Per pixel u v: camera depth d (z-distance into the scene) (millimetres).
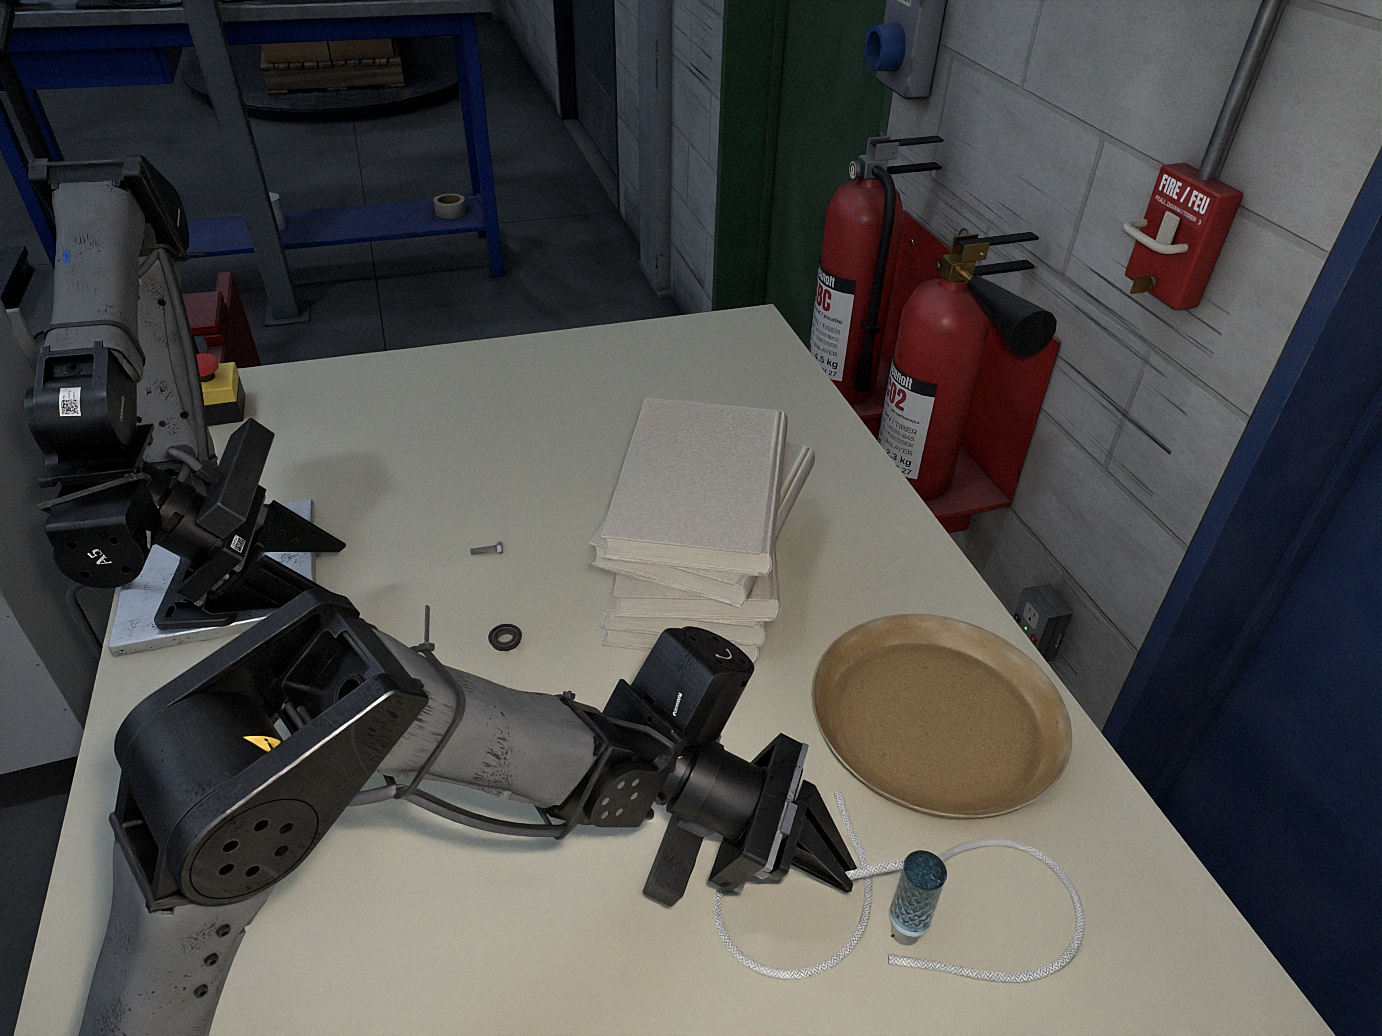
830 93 2351
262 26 2866
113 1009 463
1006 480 1614
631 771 620
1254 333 1101
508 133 4734
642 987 741
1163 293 1173
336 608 479
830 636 1024
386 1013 723
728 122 2653
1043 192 1408
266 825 422
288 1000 729
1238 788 1464
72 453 787
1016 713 944
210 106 4902
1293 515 1223
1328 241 997
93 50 2811
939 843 840
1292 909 1408
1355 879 1296
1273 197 1049
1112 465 1366
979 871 821
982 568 1748
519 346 1471
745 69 2579
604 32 4069
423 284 3499
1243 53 1030
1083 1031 725
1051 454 1495
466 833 837
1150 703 1421
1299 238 1028
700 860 822
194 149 4446
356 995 732
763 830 676
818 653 1005
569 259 3687
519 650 999
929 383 1461
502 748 535
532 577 1083
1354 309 1015
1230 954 774
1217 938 783
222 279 2626
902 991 743
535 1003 730
